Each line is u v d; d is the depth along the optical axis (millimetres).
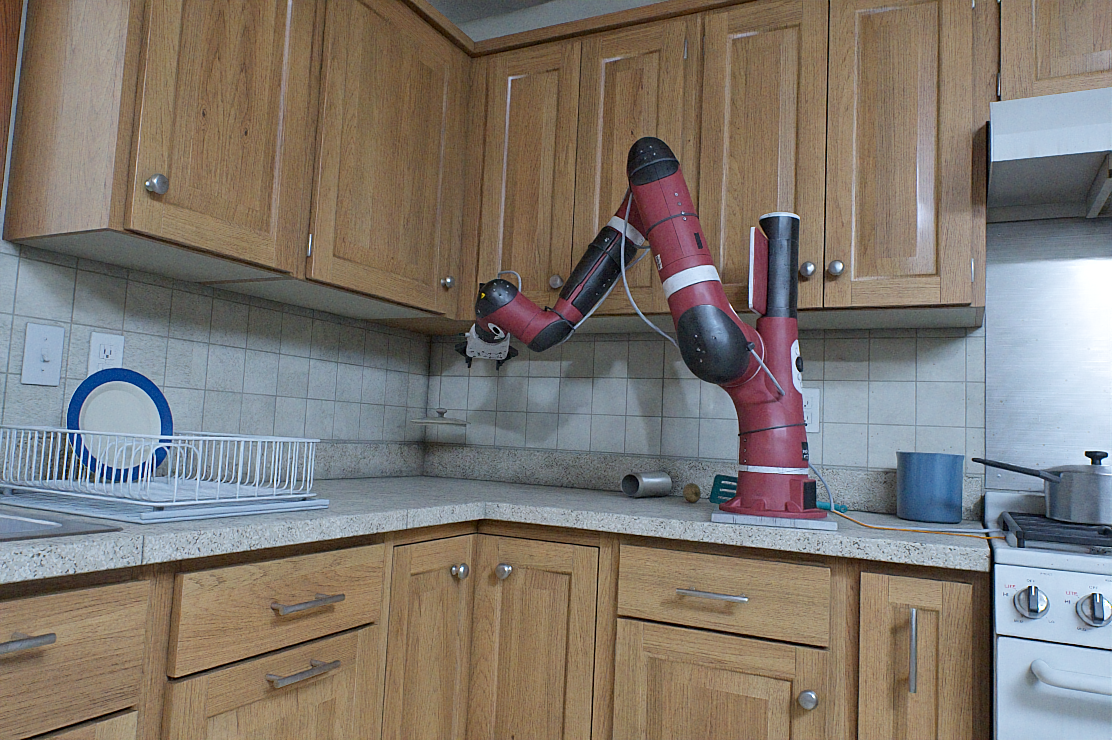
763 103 1874
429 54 2091
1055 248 1848
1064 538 1297
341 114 1785
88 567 952
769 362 1604
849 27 1800
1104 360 1784
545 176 2128
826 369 2055
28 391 1494
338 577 1377
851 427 2014
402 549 1568
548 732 1687
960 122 1677
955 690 1338
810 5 1845
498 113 2211
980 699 1338
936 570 1386
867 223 1746
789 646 1464
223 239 1501
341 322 2249
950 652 1346
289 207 1648
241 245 1539
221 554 1184
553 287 2049
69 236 1398
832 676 1445
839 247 1763
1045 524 1520
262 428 1996
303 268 1712
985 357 1891
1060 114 1489
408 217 2005
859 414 2008
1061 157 1567
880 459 1976
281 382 2051
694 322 1471
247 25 1551
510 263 2148
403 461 2480
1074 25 1601
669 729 1549
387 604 1528
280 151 1628
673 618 1566
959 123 1678
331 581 1362
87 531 1005
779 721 1464
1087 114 1465
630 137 2022
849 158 1772
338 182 1789
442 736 1694
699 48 1981
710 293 1477
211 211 1486
